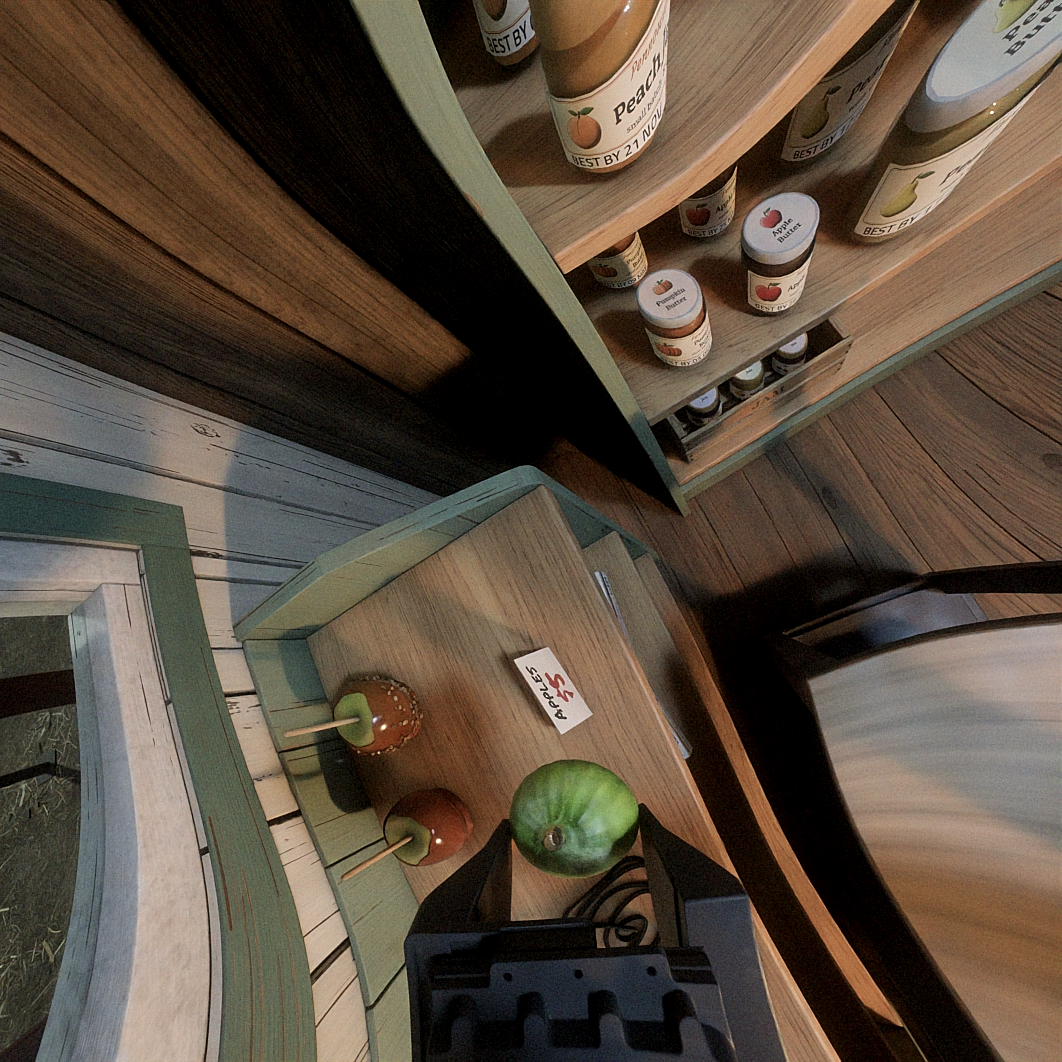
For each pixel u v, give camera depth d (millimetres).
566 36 226
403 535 473
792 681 520
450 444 1062
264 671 516
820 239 540
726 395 887
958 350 963
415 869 503
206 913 355
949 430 951
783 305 525
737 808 632
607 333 651
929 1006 788
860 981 781
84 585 407
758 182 579
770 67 263
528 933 130
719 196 520
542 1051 111
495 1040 114
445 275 642
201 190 414
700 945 130
